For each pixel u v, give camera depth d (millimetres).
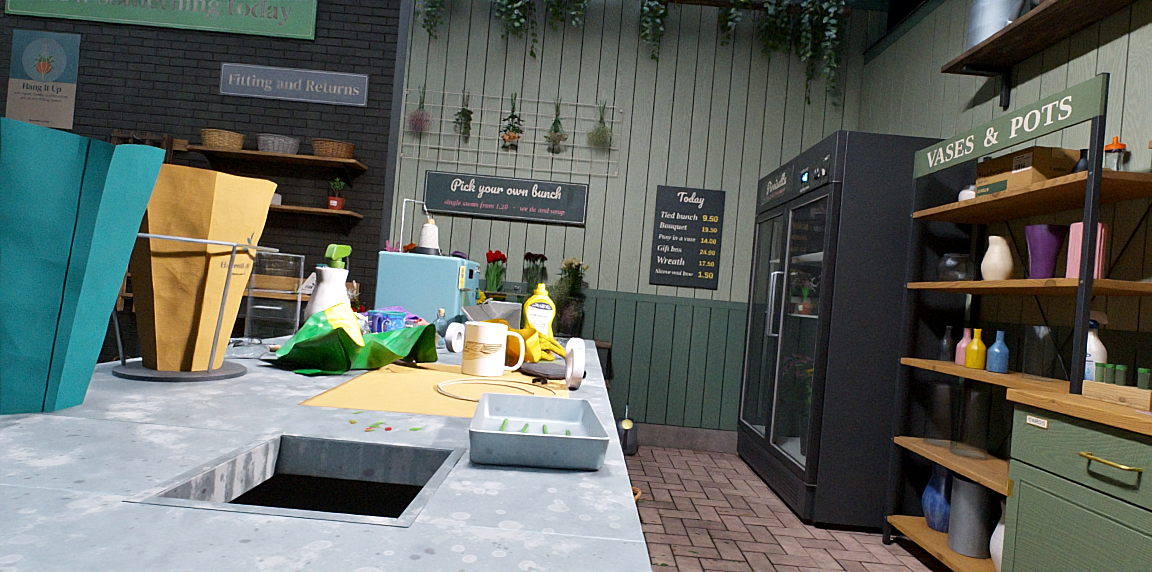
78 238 589
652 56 4207
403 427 669
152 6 4223
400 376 1008
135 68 4235
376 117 4223
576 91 4217
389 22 4226
